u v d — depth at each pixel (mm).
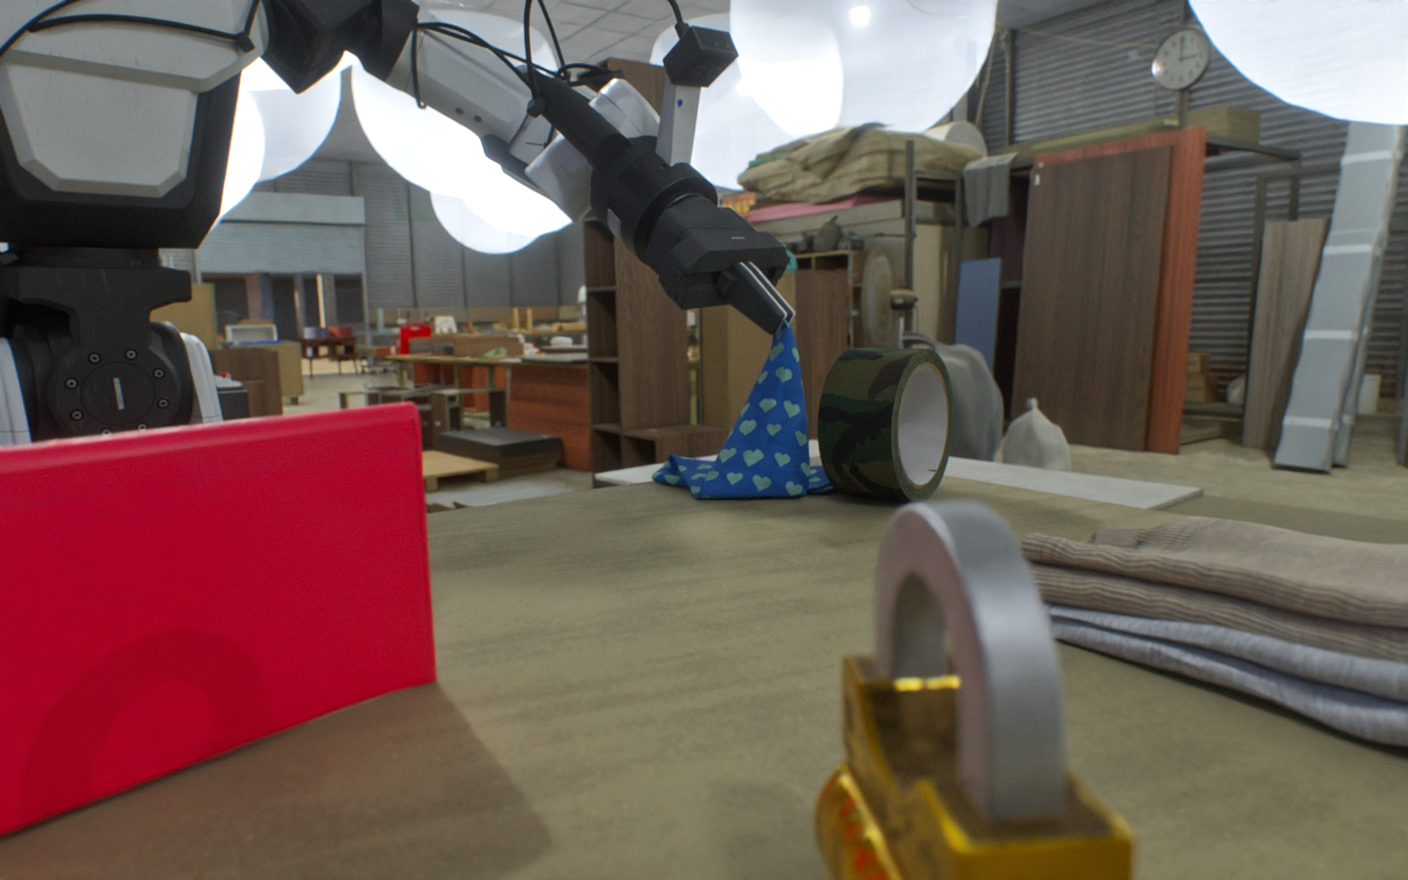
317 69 933
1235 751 266
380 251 18979
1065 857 127
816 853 221
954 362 5334
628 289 4615
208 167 810
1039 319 6840
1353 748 266
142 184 760
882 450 580
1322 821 230
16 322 873
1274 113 8570
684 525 568
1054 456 4918
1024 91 10741
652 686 323
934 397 648
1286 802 239
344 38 948
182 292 820
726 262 693
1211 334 9206
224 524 270
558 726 293
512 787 256
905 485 596
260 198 17173
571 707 307
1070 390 6623
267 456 279
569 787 255
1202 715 290
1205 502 2781
